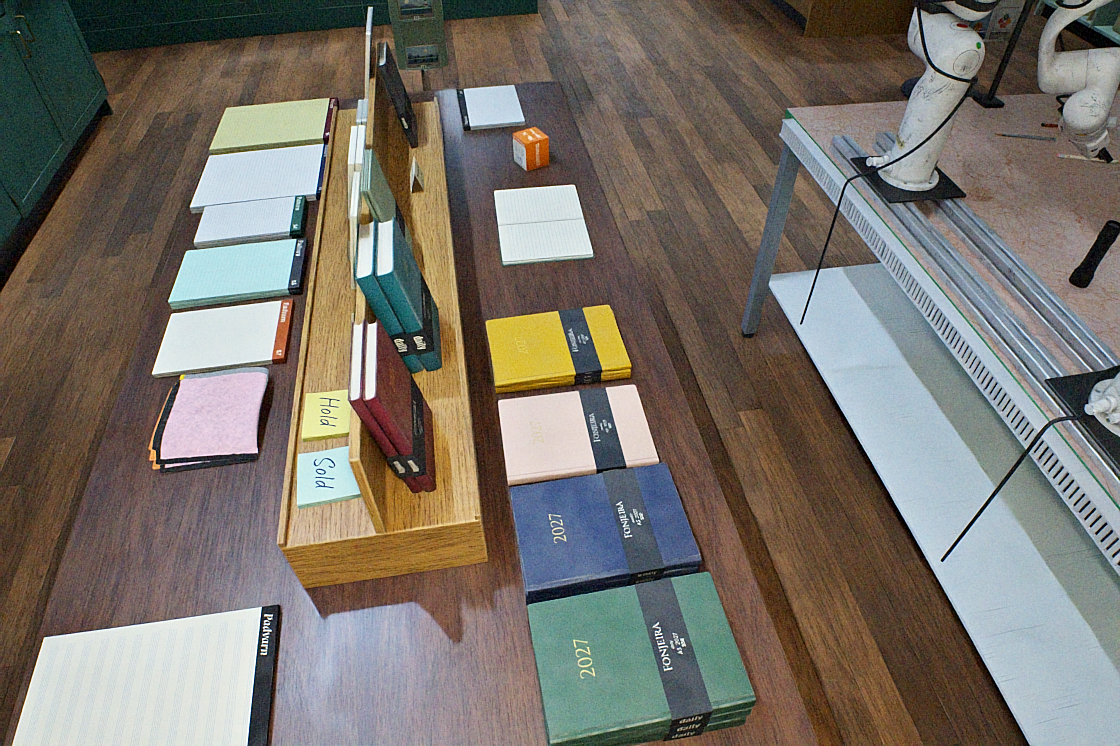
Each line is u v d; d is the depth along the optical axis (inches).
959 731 57.42
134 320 94.30
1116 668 51.83
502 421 39.85
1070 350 44.93
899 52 158.57
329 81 147.37
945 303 49.21
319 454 33.68
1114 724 48.95
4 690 59.63
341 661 30.90
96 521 35.87
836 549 69.74
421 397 34.38
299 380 36.99
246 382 41.31
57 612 32.32
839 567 68.36
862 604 65.62
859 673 61.07
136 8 157.55
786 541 70.44
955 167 62.27
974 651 62.20
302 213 54.23
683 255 103.68
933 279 51.00
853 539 70.51
